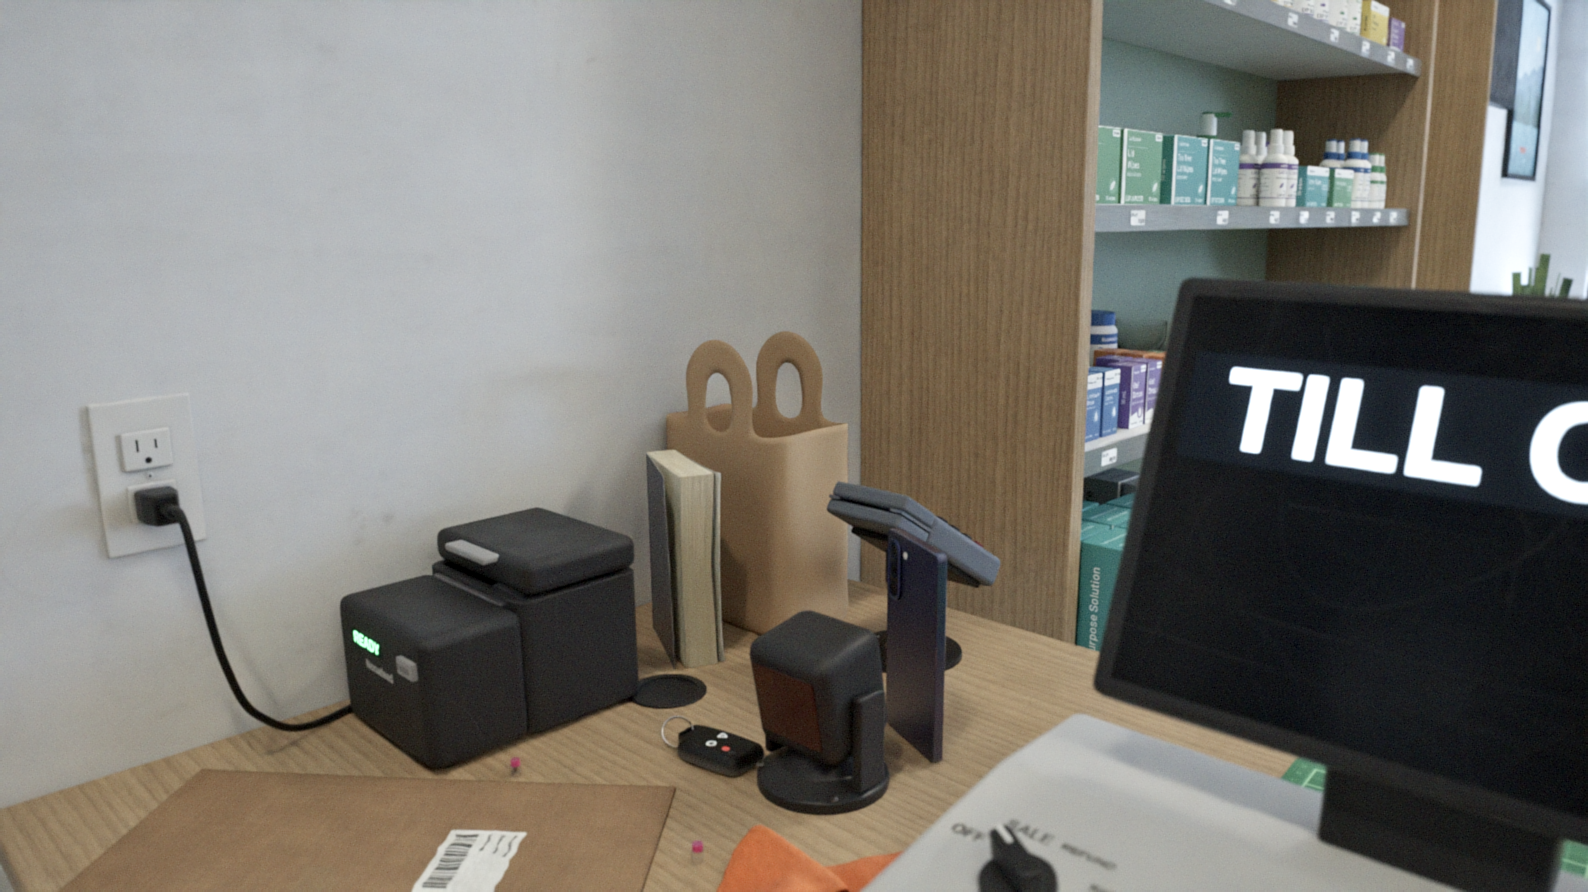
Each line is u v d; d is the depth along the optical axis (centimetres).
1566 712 34.7
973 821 44.7
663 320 112.1
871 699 74.1
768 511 102.2
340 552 90.5
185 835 70.6
